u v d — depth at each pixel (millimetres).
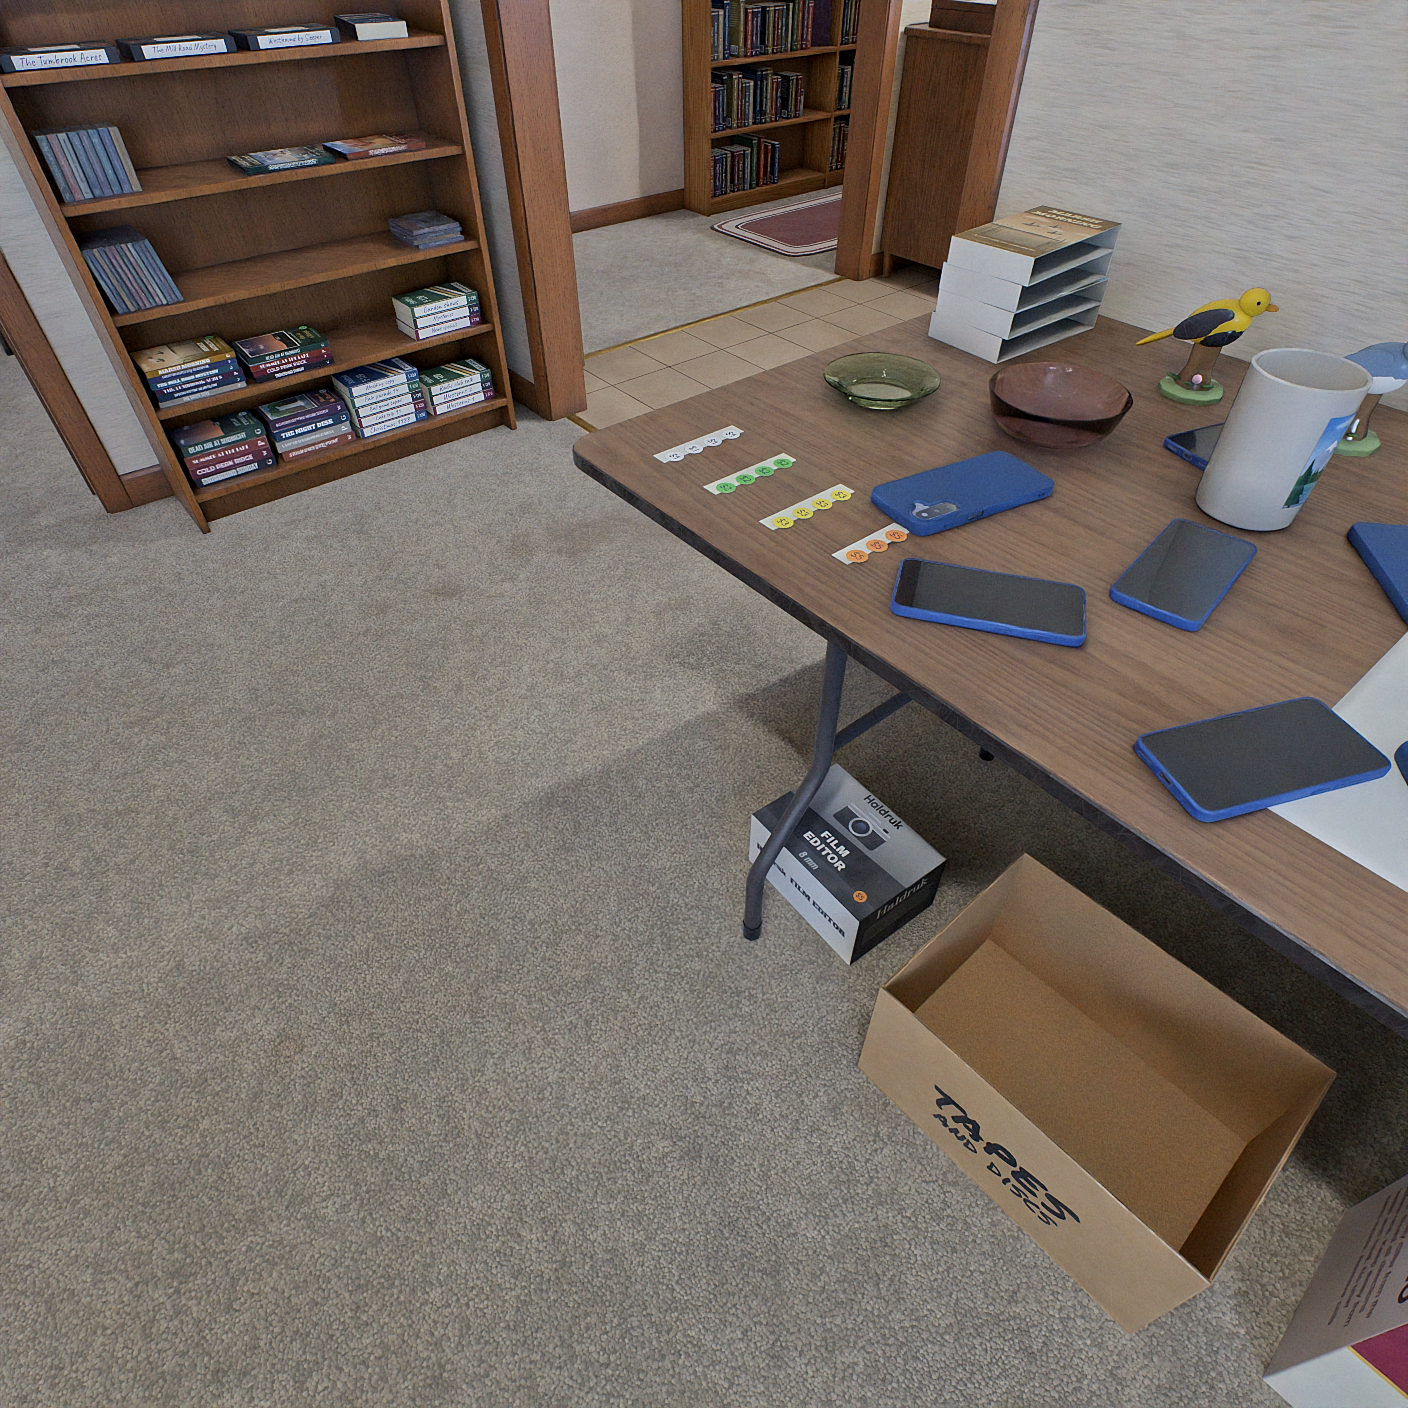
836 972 1267
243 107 1897
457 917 1333
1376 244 917
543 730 1625
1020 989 1243
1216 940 1305
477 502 2217
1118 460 863
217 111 1872
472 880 1383
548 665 1761
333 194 2096
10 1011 1221
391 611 1889
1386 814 537
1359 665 639
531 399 2567
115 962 1277
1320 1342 855
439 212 2251
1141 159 1053
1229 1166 1072
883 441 892
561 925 1322
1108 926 1098
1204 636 663
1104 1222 884
